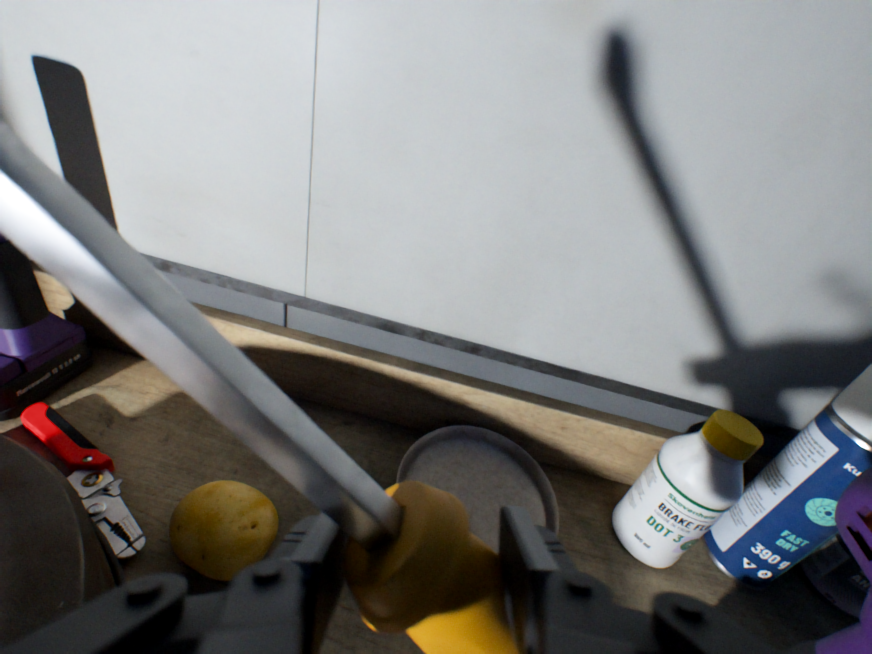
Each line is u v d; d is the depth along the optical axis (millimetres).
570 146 295
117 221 373
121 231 378
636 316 358
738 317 347
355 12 269
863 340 344
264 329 399
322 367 410
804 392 378
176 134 325
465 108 291
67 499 177
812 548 336
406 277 366
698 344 365
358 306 389
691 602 72
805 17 244
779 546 344
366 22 271
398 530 97
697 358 373
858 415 294
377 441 414
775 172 288
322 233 354
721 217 307
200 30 286
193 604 72
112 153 340
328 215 345
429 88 287
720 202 302
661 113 278
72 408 365
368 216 341
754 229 309
